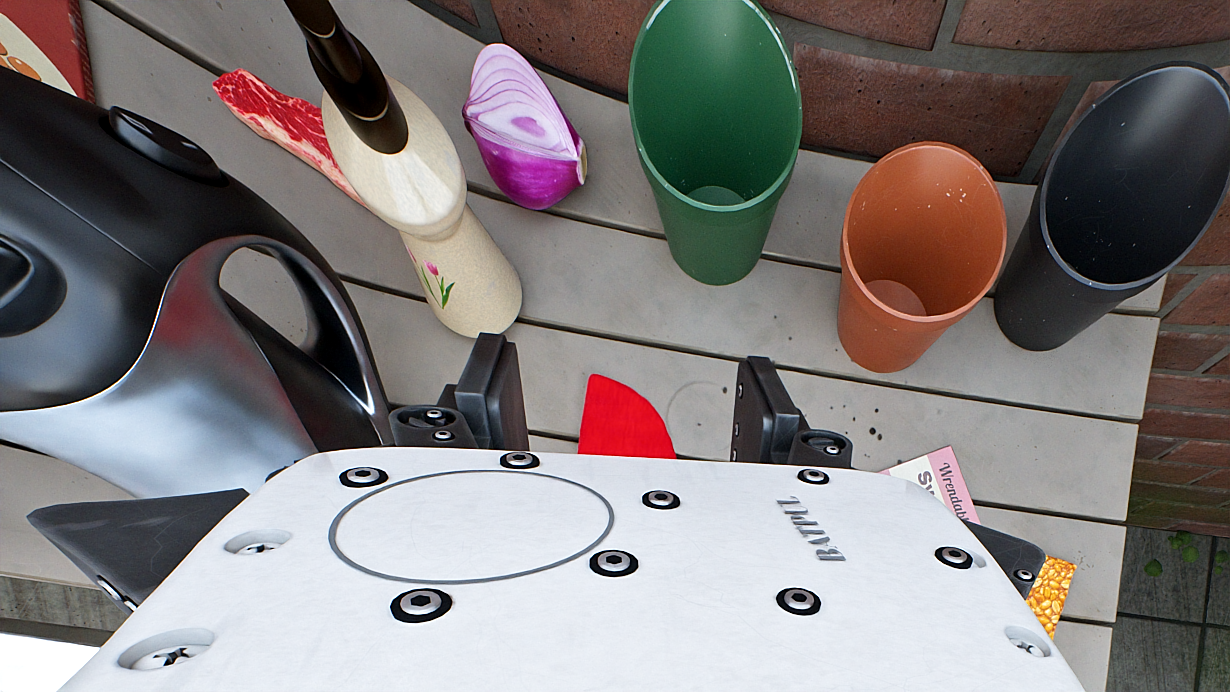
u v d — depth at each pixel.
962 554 0.086
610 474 0.093
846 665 0.063
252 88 0.545
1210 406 0.934
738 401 0.164
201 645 0.062
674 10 0.476
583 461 0.097
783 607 0.069
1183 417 0.962
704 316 0.574
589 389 0.556
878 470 0.580
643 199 0.573
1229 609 1.393
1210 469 1.113
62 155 0.340
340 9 0.561
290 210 0.553
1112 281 0.568
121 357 0.340
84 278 0.334
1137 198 0.541
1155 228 0.536
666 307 0.572
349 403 0.460
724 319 0.575
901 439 0.583
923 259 0.556
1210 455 1.064
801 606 0.069
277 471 0.109
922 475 0.578
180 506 0.102
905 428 0.583
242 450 0.394
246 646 0.059
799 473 0.101
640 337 0.569
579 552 0.073
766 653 0.063
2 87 0.343
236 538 0.073
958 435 0.587
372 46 0.562
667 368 0.570
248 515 0.076
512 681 0.056
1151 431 1.006
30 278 0.336
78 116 0.349
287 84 0.557
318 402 0.422
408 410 0.120
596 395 0.556
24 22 0.544
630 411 0.563
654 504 0.084
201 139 0.551
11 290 0.337
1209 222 0.494
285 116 0.545
